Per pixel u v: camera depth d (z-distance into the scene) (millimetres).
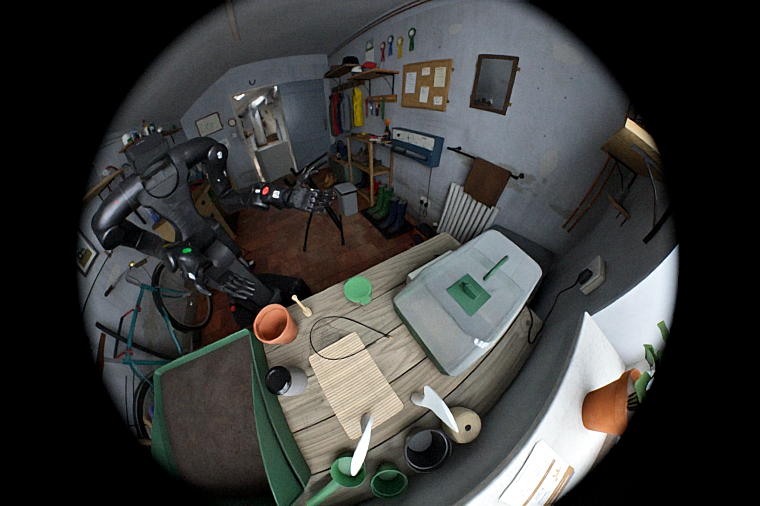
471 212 1253
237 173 2572
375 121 1873
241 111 4787
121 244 185
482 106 790
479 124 904
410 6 515
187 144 282
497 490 71
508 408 240
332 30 1002
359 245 1825
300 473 156
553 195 705
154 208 246
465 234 1402
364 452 131
